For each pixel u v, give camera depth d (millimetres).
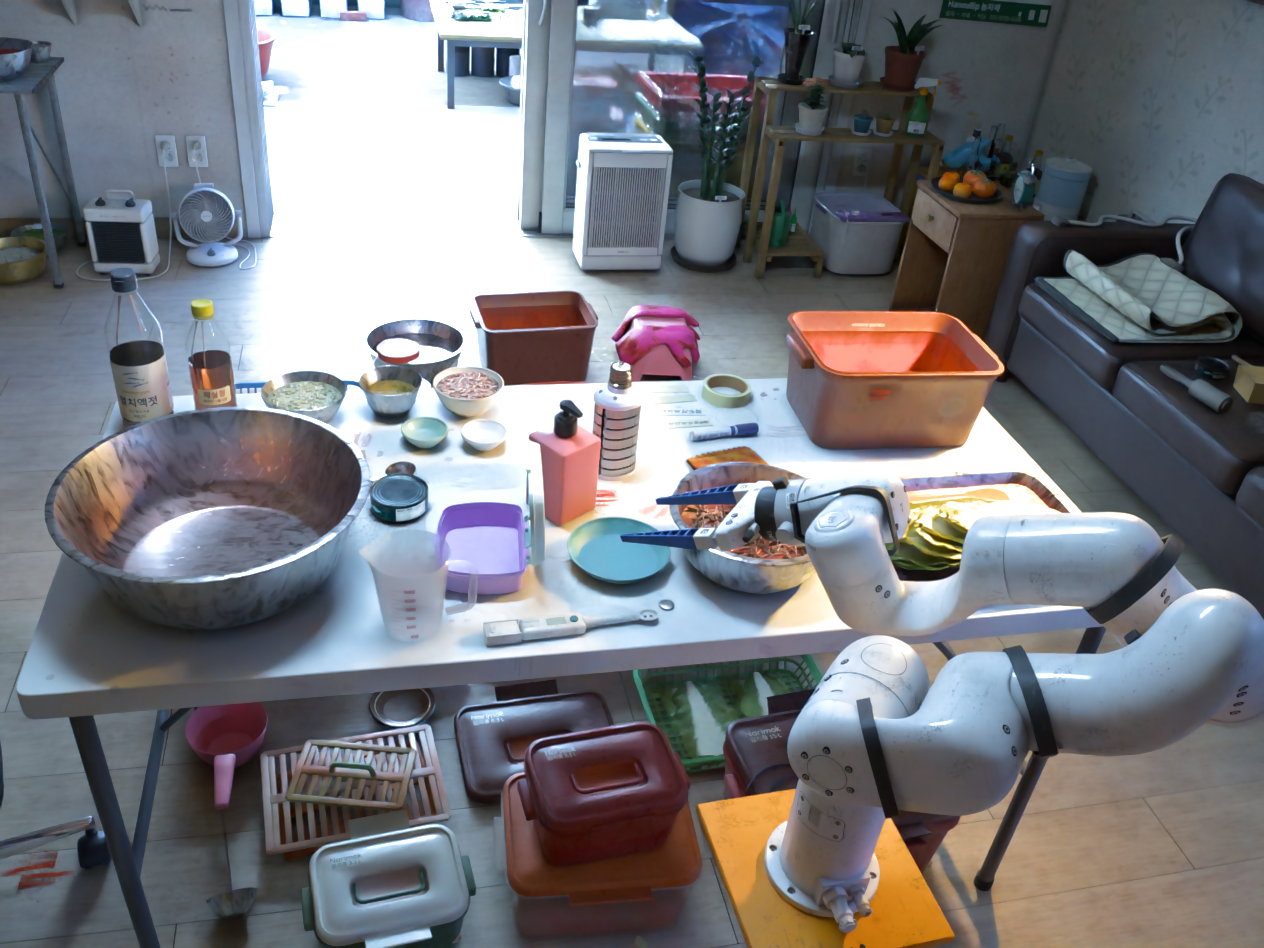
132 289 1583
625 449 1671
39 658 1267
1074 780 2226
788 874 1131
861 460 1809
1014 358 3568
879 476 1124
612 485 1682
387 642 1344
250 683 1276
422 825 1957
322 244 4260
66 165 3885
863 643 1012
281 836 1941
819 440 1821
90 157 3962
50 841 1785
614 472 1687
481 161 5300
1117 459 3081
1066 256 3365
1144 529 907
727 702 2326
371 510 1573
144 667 1271
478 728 2183
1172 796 2209
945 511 1585
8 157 3898
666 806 1696
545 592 1452
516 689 2281
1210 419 2730
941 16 4340
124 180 4035
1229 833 2137
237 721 2140
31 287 3731
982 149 4487
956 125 4629
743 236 4723
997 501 1611
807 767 935
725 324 3950
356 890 1722
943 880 1992
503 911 1862
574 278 4185
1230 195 3286
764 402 1949
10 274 3693
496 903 1874
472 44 5876
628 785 1732
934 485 1744
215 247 4050
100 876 1844
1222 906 1988
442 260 4224
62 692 1227
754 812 1216
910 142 4147
